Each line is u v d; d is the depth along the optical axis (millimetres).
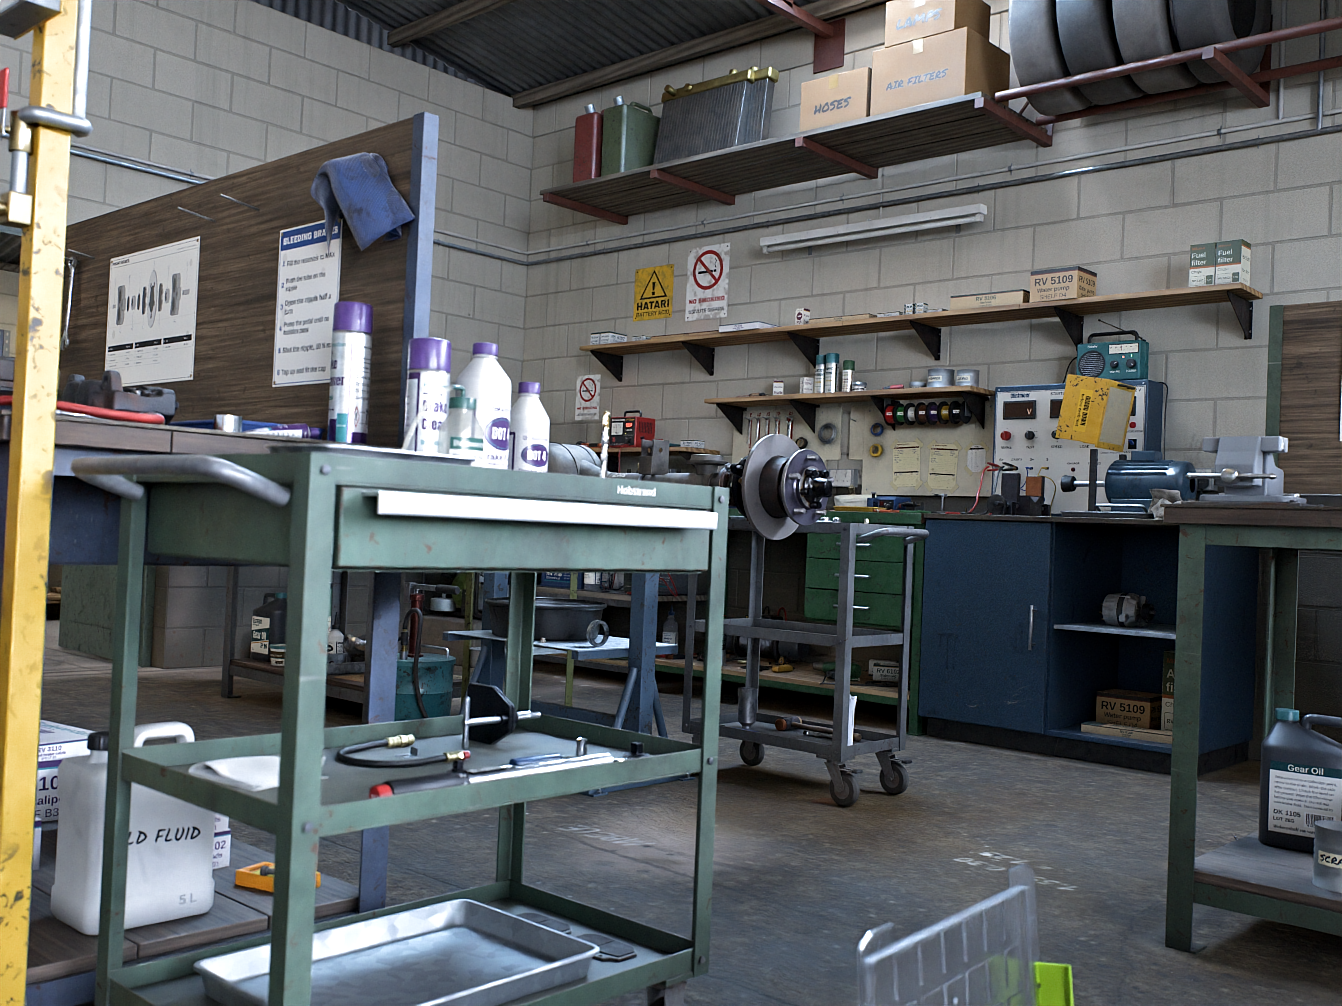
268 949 1732
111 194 5910
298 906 1342
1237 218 4959
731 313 6689
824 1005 2102
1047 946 2465
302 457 1353
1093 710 5004
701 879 1832
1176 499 4471
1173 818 2494
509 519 1504
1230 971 2364
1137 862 3162
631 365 7171
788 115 6489
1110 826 3562
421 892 2642
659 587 6573
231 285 2494
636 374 7141
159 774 1547
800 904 2674
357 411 2073
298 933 1342
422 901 2005
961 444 5712
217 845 2188
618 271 7276
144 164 6024
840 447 6165
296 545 1354
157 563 1992
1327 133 4754
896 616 5149
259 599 6514
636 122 6656
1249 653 4777
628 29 6745
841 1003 2115
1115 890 2893
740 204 6679
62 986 1706
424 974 1747
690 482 3703
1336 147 4729
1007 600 4816
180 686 5572
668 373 6975
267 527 1460
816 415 6263
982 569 4892
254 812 1395
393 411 2108
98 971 1626
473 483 1511
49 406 1603
